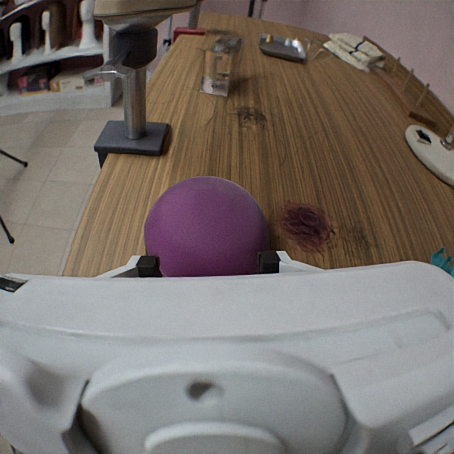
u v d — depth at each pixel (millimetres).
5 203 1227
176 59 485
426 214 329
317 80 523
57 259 1118
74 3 1393
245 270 199
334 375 54
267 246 217
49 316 72
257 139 352
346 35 691
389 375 50
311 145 365
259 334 72
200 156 316
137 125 289
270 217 278
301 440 51
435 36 485
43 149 1517
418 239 297
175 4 170
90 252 225
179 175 293
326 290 92
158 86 406
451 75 473
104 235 237
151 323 75
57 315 74
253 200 217
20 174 1366
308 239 269
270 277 102
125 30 192
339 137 393
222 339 71
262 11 1232
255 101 414
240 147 336
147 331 71
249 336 72
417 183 368
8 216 1185
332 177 332
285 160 335
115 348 67
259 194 295
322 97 471
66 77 1739
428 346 57
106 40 1430
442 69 503
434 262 250
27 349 58
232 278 103
